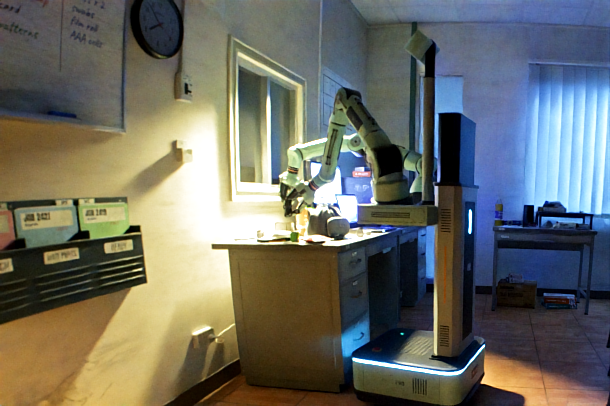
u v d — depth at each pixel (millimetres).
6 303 889
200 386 1866
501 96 3971
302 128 2751
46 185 1040
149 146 1470
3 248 896
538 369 2447
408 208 1616
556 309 3875
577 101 3870
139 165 1431
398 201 1657
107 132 1255
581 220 4206
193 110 1701
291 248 1857
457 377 1764
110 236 1262
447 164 1666
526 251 4309
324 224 2044
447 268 1747
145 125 1433
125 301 1413
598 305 4082
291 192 1908
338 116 1754
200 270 1859
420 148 4172
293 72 2531
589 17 3565
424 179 1811
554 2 3316
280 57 2385
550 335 3095
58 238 1094
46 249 1014
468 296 1902
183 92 1577
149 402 1540
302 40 2630
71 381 1168
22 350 986
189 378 1797
